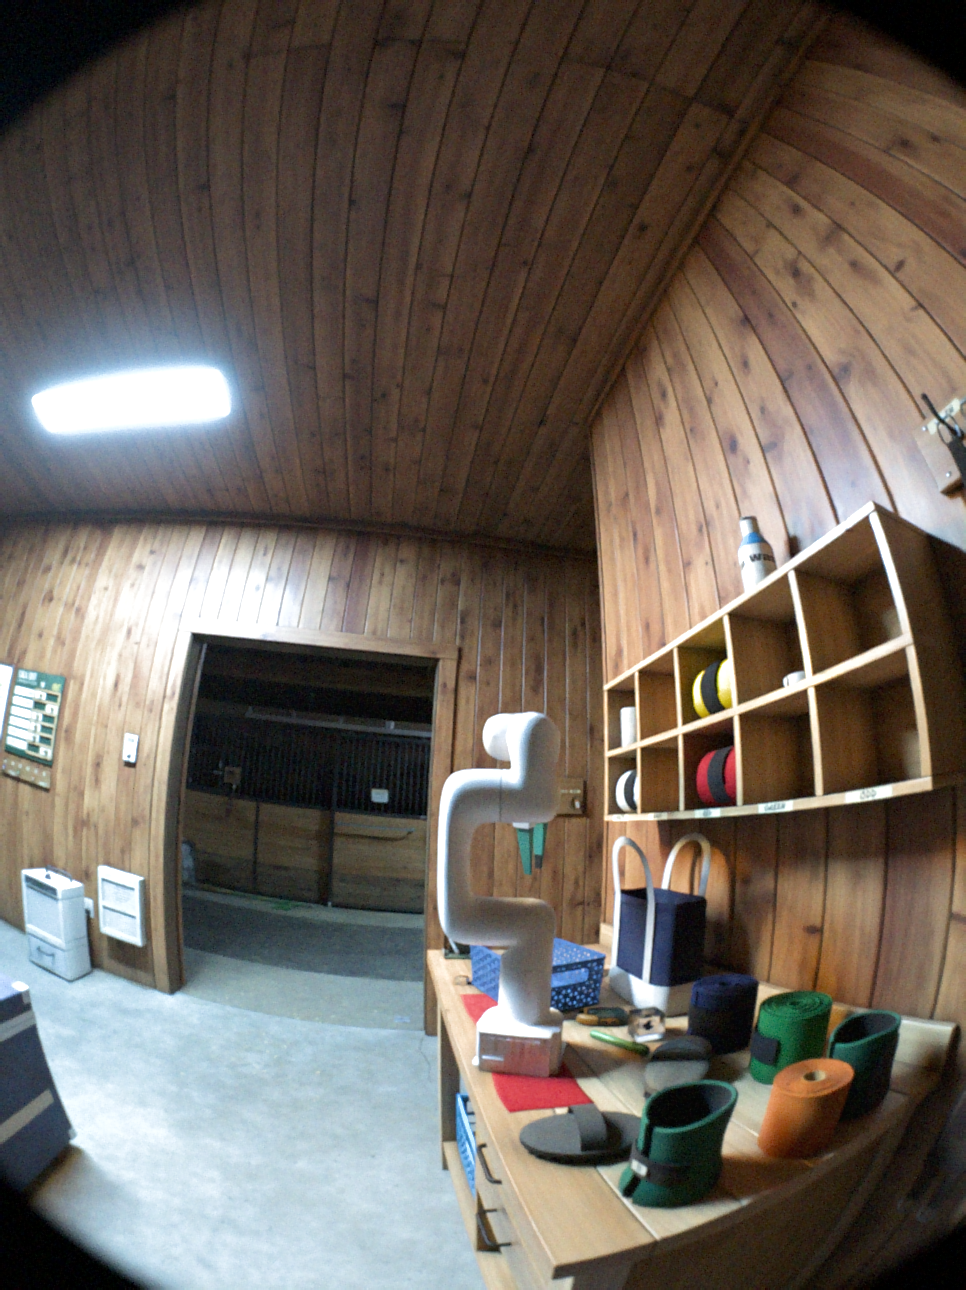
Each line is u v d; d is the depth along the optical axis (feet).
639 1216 0.620
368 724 19.890
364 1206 2.038
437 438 7.162
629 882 4.196
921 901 1.374
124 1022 4.056
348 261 4.026
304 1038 5.753
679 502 4.078
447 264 4.200
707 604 3.578
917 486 1.648
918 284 1.265
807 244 2.010
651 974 2.513
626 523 5.196
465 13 1.023
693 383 3.798
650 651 4.448
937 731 1.241
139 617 7.778
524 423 6.817
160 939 6.039
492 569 9.777
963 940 1.061
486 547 9.903
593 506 8.784
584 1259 0.443
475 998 2.812
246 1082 3.886
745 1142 0.904
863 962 1.572
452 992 2.913
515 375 5.910
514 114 2.321
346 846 17.917
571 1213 0.679
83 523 7.926
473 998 2.810
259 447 7.063
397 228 3.670
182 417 6.060
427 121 2.368
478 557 9.791
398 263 4.140
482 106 2.222
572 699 9.304
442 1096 3.282
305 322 4.816
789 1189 0.565
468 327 5.125
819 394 2.278
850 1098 0.847
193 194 2.546
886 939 1.492
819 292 2.058
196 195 2.576
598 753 9.084
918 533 1.588
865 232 1.464
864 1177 0.621
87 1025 3.393
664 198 3.141
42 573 7.330
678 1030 2.111
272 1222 1.400
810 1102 0.799
